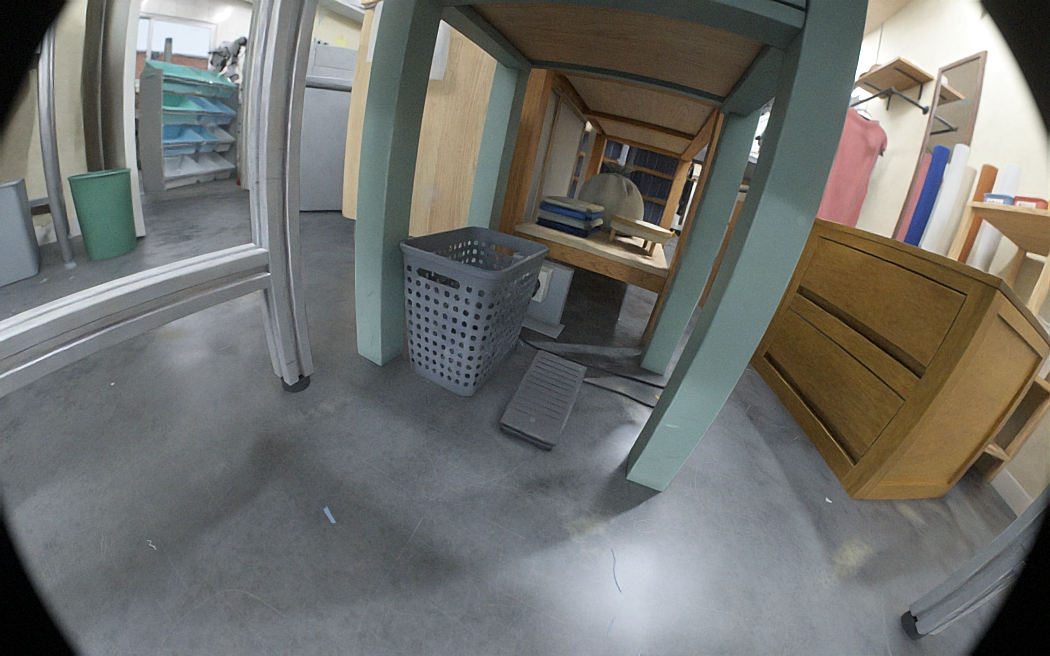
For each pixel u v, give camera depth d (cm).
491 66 68.3
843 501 39.7
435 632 20.9
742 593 26.5
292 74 24.6
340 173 136.4
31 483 11.7
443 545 28.7
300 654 15.7
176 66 126.5
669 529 34.6
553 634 22.5
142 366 33.7
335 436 37.2
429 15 31.3
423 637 20.2
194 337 43.9
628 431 50.7
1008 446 38.7
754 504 39.1
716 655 20.4
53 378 22.7
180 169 168.0
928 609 16.0
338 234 113.0
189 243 78.7
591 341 77.1
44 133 27.4
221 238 87.8
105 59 54.1
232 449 29.9
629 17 30.5
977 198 59.4
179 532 19.2
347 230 119.9
